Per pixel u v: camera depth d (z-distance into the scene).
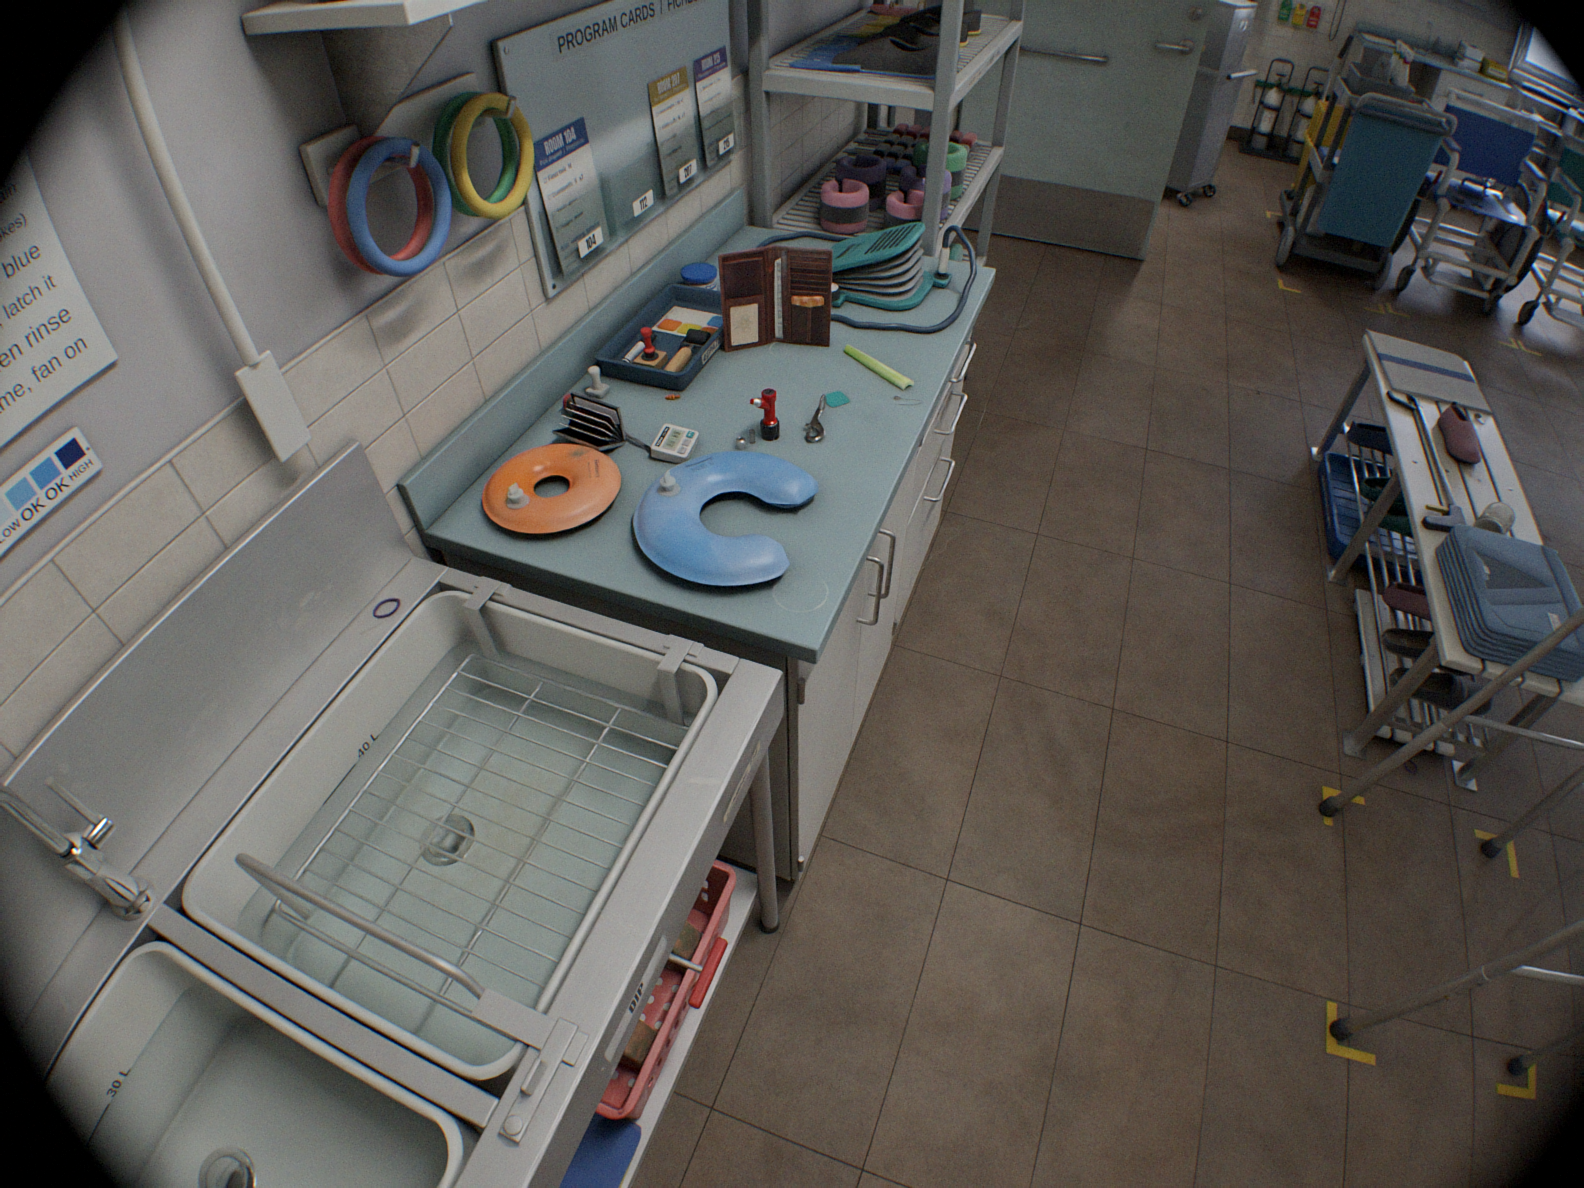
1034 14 3.242
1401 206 3.319
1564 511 2.656
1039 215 3.869
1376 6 4.453
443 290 1.069
